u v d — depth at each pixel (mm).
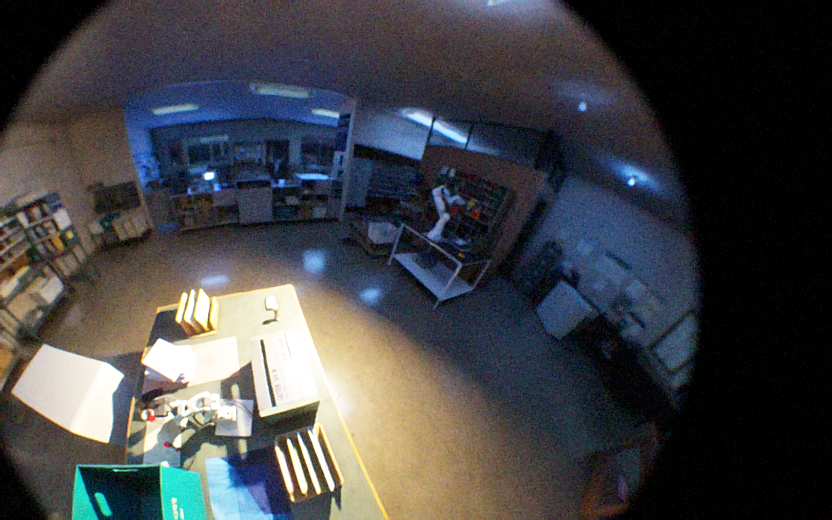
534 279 3026
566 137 1154
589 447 789
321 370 866
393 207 5709
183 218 3362
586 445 823
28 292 925
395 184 5179
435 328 2221
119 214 2759
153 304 1886
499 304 2832
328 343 1898
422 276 2730
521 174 1903
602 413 1040
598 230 1812
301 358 717
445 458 1079
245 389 733
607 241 1676
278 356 709
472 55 798
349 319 2190
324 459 546
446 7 412
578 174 1844
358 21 758
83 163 1715
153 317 1743
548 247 2623
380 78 1843
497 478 878
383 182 5059
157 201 3199
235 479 451
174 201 3054
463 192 2660
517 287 3456
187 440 508
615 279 1610
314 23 817
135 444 416
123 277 2146
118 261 2436
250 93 2743
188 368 688
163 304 1922
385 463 1073
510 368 1777
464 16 430
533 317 2664
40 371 338
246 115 4909
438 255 3494
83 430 329
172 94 1963
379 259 3409
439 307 2555
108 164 2077
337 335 1991
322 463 491
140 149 3838
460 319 2403
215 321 956
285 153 7217
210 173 3283
